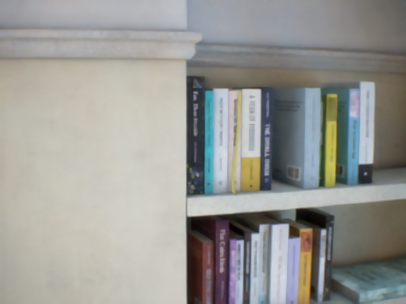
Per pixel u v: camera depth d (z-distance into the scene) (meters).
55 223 1.244
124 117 1.274
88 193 1.263
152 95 1.290
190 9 1.611
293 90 1.513
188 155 1.378
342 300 1.587
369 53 1.798
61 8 1.203
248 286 1.495
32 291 1.240
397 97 1.880
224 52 1.637
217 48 1.621
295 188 1.485
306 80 1.756
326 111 1.484
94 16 1.229
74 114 1.236
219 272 1.456
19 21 1.176
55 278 1.255
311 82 1.763
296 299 1.536
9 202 1.206
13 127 1.194
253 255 1.491
